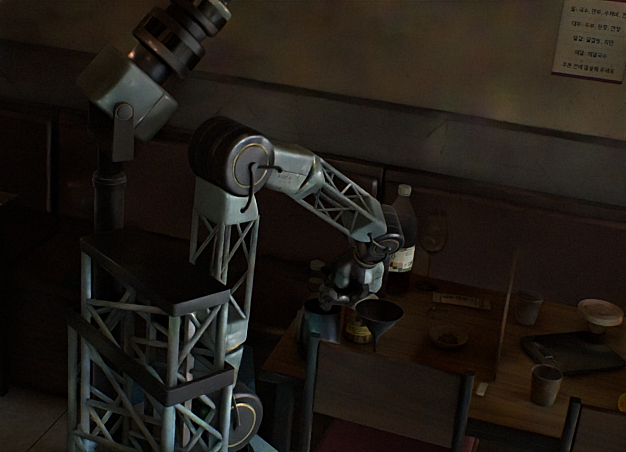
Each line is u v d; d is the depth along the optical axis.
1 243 3.134
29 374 3.380
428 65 3.060
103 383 1.887
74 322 1.725
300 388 2.268
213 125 1.647
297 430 3.174
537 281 3.113
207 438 1.775
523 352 2.479
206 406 1.777
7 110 3.440
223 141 1.605
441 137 3.126
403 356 2.399
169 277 1.577
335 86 3.161
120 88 1.633
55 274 3.224
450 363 2.390
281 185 1.714
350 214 1.949
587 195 3.069
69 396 1.803
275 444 2.385
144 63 1.672
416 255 3.190
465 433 2.243
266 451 1.918
